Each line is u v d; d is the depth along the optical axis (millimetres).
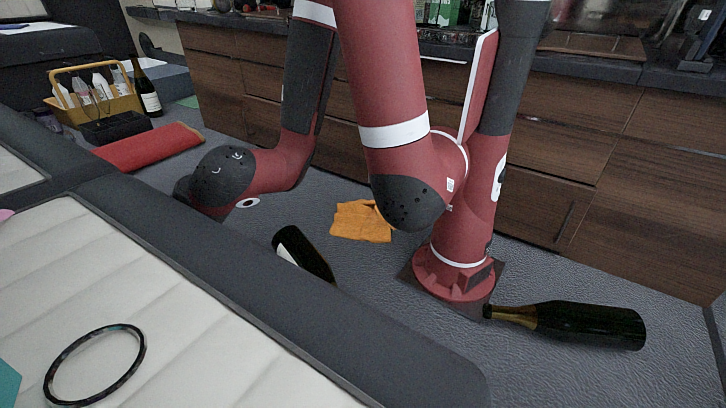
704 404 600
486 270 777
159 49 2150
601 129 712
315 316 305
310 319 302
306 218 1025
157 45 2175
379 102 430
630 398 606
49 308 313
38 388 249
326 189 1163
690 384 629
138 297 320
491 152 601
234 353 274
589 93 693
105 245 376
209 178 521
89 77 1765
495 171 625
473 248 710
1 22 1726
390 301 773
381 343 284
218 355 272
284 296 322
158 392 247
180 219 418
